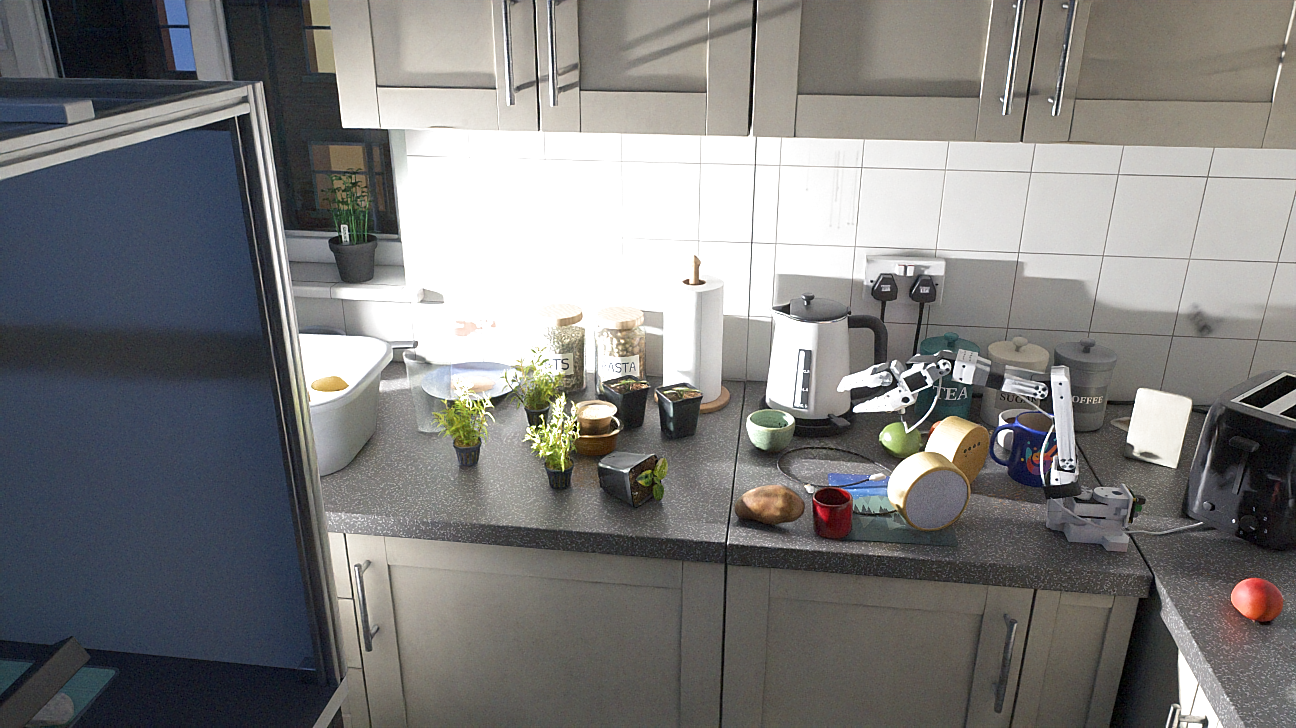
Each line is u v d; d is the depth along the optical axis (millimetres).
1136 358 1873
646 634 1566
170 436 1313
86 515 1385
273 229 1164
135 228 1202
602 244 1935
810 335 1716
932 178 1799
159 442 1319
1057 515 1441
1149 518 1507
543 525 1488
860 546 1435
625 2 1464
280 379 1228
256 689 1399
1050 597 1429
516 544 1497
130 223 1200
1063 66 1370
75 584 1437
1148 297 1826
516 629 1599
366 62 1547
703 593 1513
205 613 1423
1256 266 1778
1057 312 1861
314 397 1711
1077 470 1417
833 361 1735
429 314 2046
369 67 1550
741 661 1550
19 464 1366
